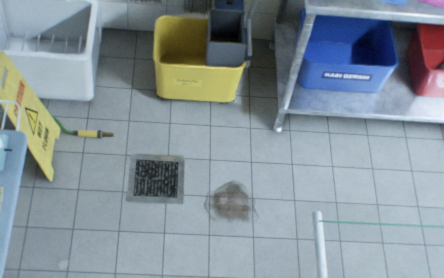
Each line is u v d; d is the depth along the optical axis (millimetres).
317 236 1769
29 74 3254
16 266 2925
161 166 3276
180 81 3298
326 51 3523
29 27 3504
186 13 3628
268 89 3608
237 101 3542
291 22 3615
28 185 3143
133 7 3590
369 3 2747
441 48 3604
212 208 3184
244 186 3267
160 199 3175
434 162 3470
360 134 3514
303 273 3056
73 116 3378
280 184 3297
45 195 3124
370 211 3270
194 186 3237
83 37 3567
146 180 3222
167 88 3350
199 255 3048
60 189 3150
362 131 3526
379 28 3475
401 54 3578
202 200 3201
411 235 3224
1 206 2104
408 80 3484
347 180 3352
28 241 2993
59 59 3165
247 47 3281
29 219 3051
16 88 2872
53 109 3387
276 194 3264
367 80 3313
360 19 3434
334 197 3291
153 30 3733
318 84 3343
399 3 2761
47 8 3396
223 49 3170
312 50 3516
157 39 3310
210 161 3323
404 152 3483
